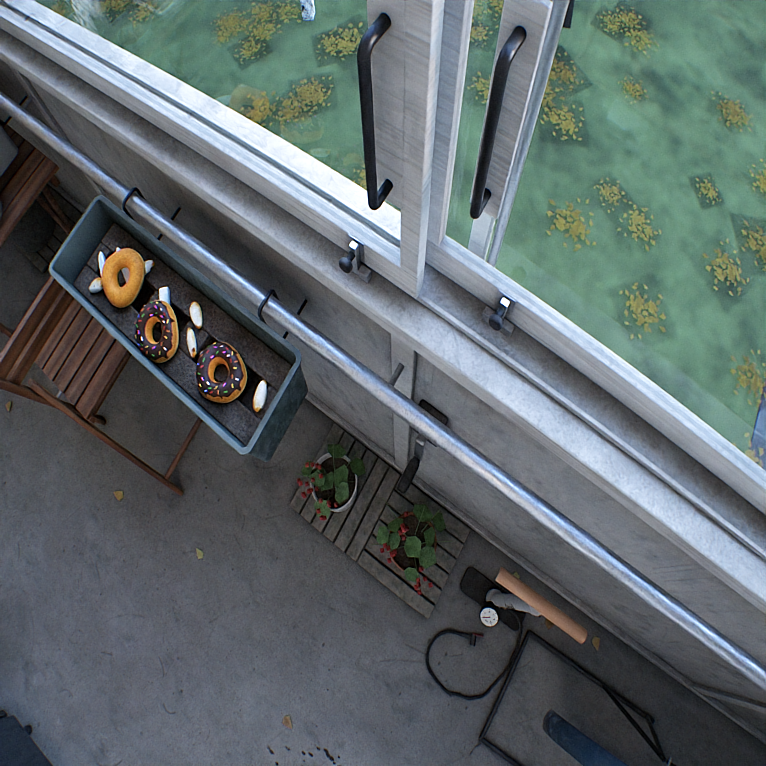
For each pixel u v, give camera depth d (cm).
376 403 126.4
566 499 91.2
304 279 91.1
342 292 75.0
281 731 146.3
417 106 41.9
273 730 146.3
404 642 154.8
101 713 145.5
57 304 108.2
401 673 152.0
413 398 103.9
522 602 113.6
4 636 151.0
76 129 112.1
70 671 148.9
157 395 177.7
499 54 35.2
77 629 153.0
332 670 152.1
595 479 67.5
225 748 144.2
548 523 73.4
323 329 107.2
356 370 79.7
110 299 89.3
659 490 64.9
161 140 82.0
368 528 162.7
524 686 150.6
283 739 145.6
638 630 136.2
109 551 161.1
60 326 134.9
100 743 142.6
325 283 76.6
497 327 66.1
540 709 148.5
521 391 68.9
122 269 93.4
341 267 68.9
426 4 33.1
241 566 161.0
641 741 144.6
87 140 113.3
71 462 169.9
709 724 145.2
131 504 166.1
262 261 98.5
